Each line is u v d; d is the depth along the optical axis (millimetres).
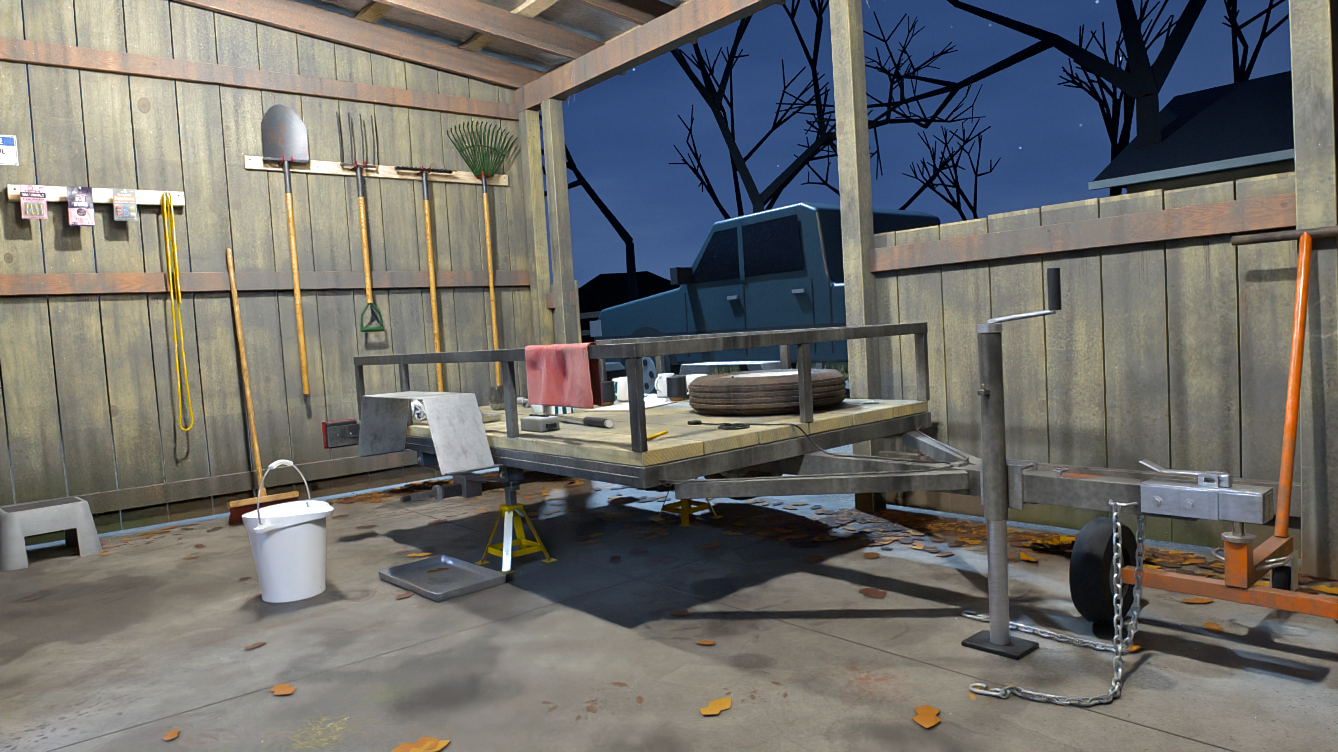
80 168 3675
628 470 2030
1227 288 2398
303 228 4302
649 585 2563
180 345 3942
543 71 5206
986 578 2416
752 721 1633
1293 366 2070
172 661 2139
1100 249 2671
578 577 2695
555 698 1794
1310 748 1381
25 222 3548
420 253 4713
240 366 4114
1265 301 2329
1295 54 2149
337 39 4332
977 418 3042
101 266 3732
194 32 3963
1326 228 2099
